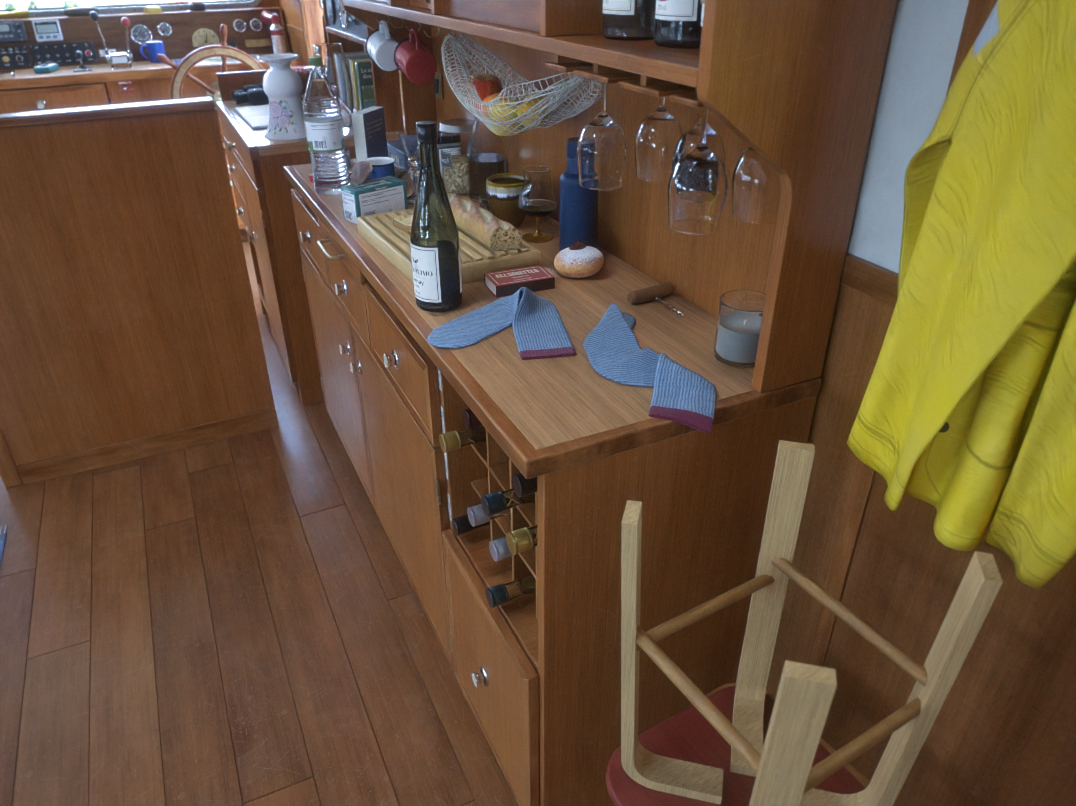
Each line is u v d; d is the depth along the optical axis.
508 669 1.239
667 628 0.928
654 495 1.064
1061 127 0.653
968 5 0.798
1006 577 0.916
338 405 2.297
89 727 1.626
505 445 0.983
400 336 1.390
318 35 3.771
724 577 1.227
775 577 1.003
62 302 2.184
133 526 2.192
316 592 1.966
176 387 2.438
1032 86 0.680
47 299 2.164
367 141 1.930
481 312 1.287
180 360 2.405
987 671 0.971
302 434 2.602
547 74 1.611
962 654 0.775
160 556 2.084
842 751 0.783
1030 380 0.740
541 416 1.015
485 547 1.390
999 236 0.712
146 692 1.702
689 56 0.900
